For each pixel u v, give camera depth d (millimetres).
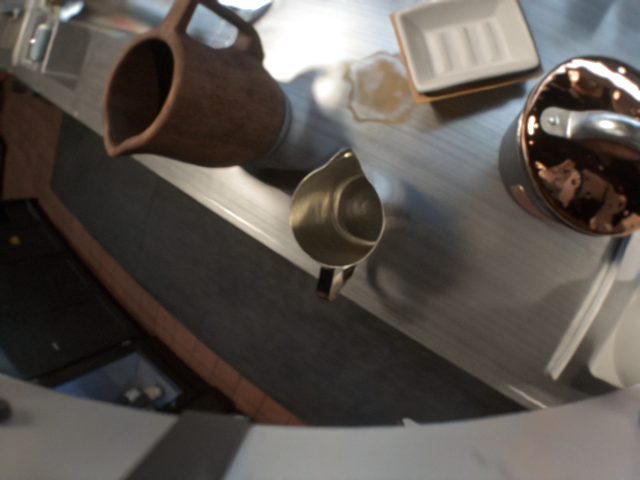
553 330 273
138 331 1661
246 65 285
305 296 1281
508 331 294
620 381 224
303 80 355
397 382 1160
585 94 132
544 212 191
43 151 2209
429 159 310
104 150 1762
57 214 2165
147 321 1771
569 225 163
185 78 218
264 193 397
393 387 1169
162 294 1662
